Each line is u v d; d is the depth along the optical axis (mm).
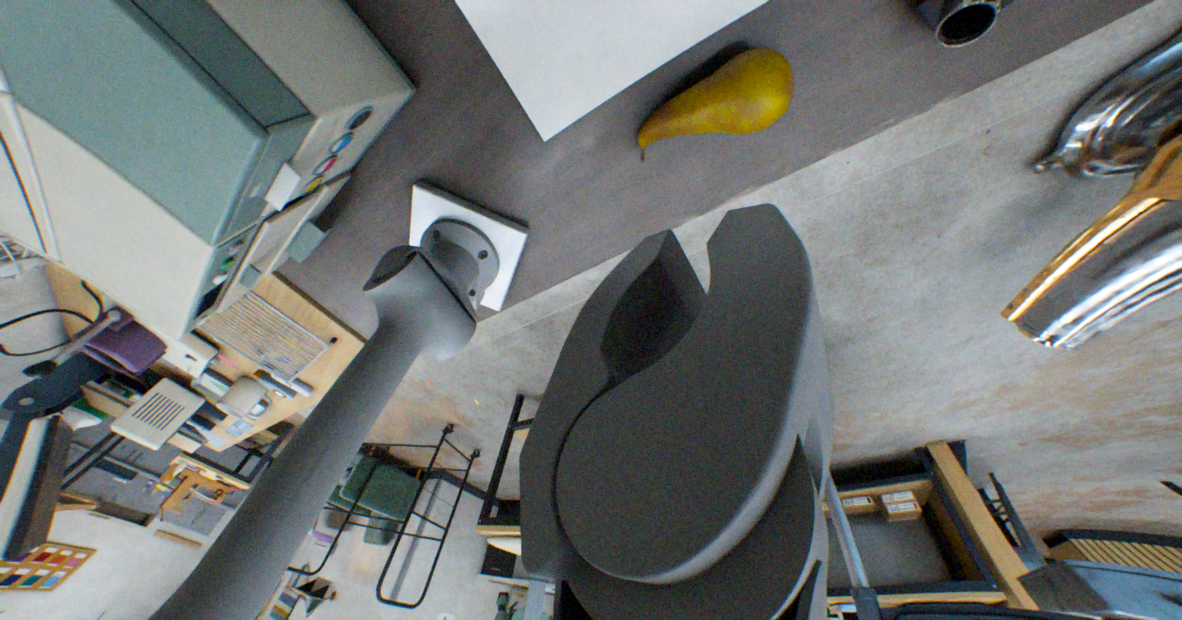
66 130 169
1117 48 636
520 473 83
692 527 52
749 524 53
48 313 765
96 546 3286
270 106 170
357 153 323
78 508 1293
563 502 70
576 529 64
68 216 225
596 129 302
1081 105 705
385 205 394
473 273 381
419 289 301
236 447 4437
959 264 1076
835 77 241
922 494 2011
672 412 68
